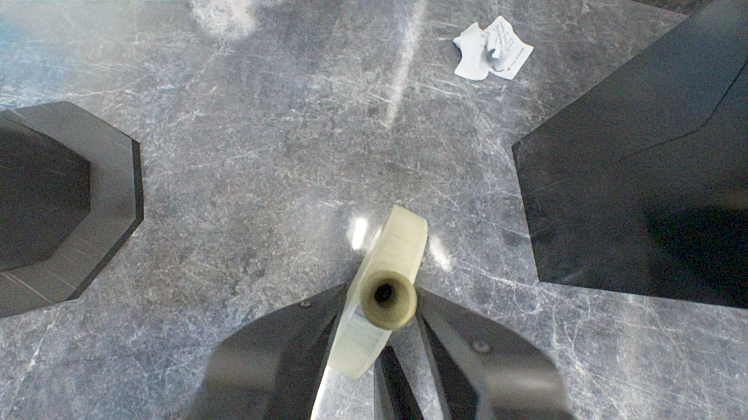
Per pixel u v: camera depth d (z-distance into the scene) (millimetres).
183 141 252
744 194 111
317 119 267
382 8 309
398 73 287
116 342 207
